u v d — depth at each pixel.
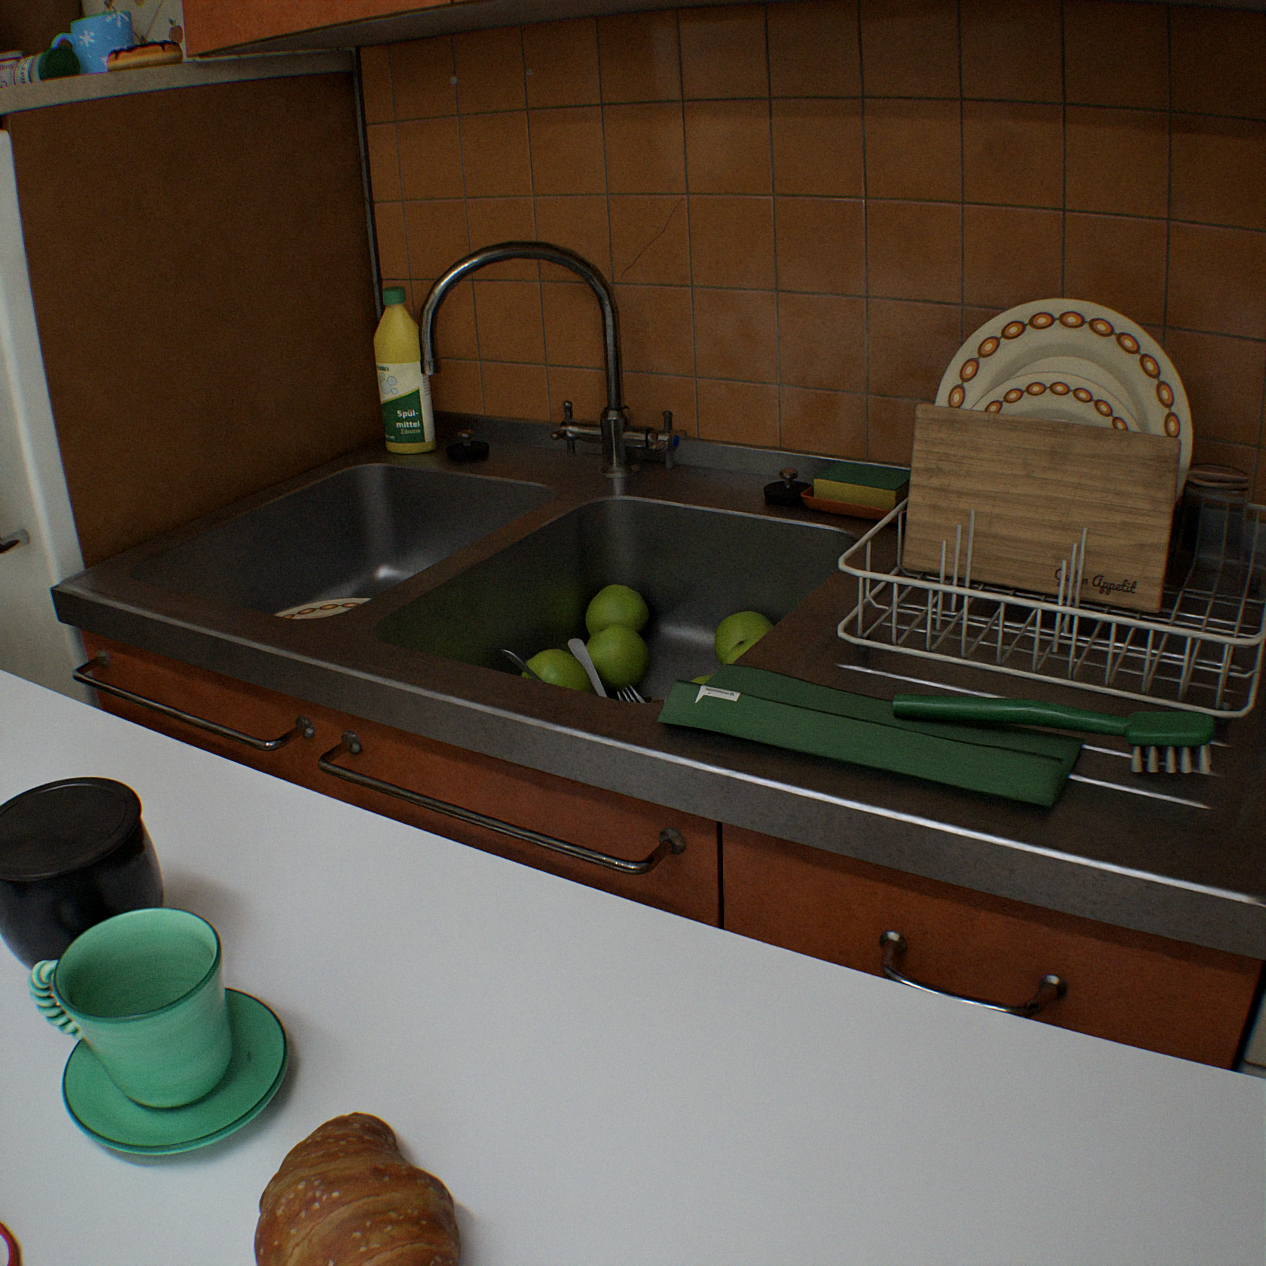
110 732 0.921
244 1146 0.533
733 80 1.238
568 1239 0.482
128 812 0.628
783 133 1.235
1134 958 0.734
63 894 0.584
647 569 1.381
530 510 1.444
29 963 0.603
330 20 1.094
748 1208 0.492
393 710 0.986
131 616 1.156
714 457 1.431
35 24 1.658
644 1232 0.483
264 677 1.068
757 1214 0.488
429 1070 0.581
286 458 1.545
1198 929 0.673
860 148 1.198
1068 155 1.085
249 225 1.408
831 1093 0.551
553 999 0.627
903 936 0.829
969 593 0.896
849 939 0.857
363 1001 0.630
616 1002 0.622
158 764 0.872
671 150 1.312
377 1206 0.445
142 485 1.353
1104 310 1.016
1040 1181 0.487
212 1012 0.534
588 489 1.394
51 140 1.139
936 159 1.160
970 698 0.847
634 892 0.956
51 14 1.678
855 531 1.226
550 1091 0.565
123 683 1.265
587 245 1.421
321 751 1.107
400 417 1.553
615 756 0.873
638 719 0.898
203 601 1.160
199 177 1.324
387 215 1.562
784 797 0.806
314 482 1.498
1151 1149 0.493
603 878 0.969
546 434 1.549
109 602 1.174
